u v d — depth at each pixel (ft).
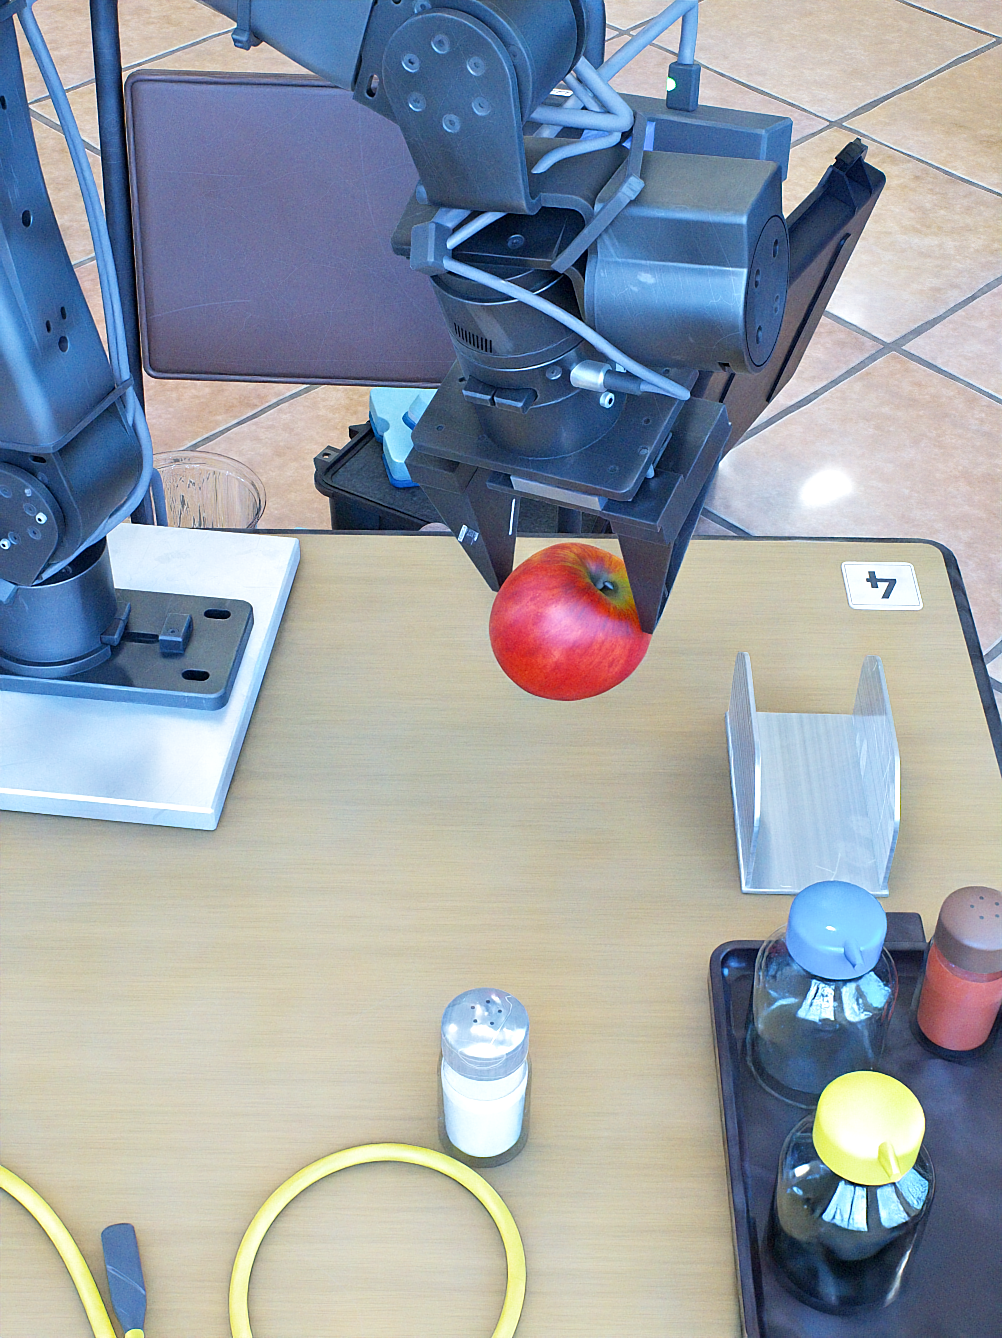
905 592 3.444
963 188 9.418
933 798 3.072
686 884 2.929
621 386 2.408
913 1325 2.382
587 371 2.419
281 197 4.425
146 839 2.979
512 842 2.987
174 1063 2.671
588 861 2.960
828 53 10.509
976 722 3.203
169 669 3.144
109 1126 2.594
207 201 4.438
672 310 2.231
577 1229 2.491
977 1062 2.675
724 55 10.470
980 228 9.134
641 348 2.287
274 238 4.475
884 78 10.294
